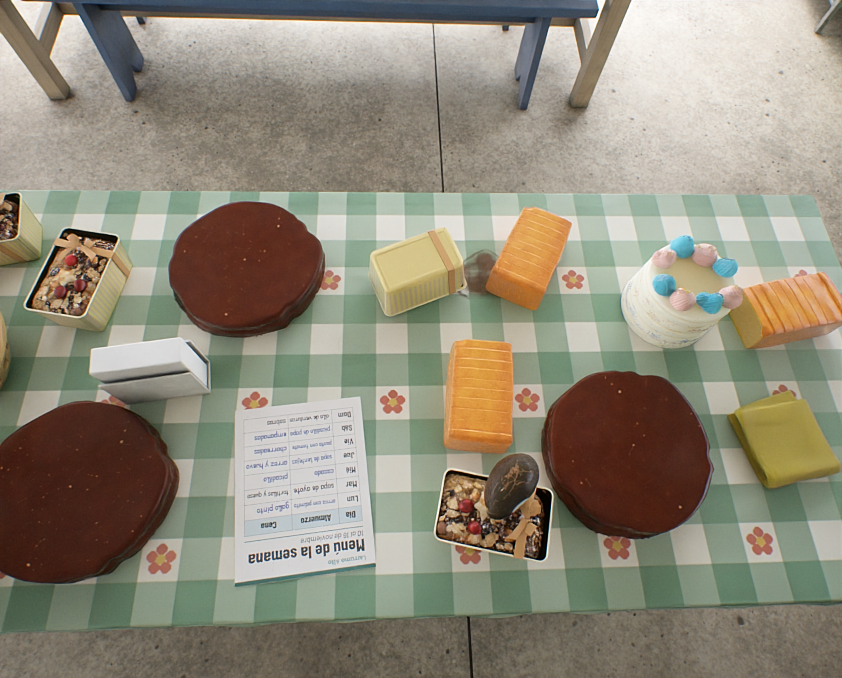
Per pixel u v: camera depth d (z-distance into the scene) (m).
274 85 2.191
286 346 0.926
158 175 1.985
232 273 0.921
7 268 0.962
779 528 0.840
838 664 1.439
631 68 2.326
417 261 0.904
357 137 2.101
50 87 2.054
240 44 2.277
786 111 2.264
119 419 0.812
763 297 0.937
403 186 2.015
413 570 0.793
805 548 0.830
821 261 1.048
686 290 0.856
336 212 1.043
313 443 0.860
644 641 1.441
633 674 1.409
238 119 2.110
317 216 1.037
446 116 2.166
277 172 2.015
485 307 0.974
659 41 2.404
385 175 2.032
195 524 0.805
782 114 2.255
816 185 2.108
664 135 2.178
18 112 2.074
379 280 0.899
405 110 2.169
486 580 0.792
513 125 2.163
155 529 0.790
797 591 0.805
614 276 1.013
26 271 0.962
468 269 1.004
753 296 0.938
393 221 1.040
